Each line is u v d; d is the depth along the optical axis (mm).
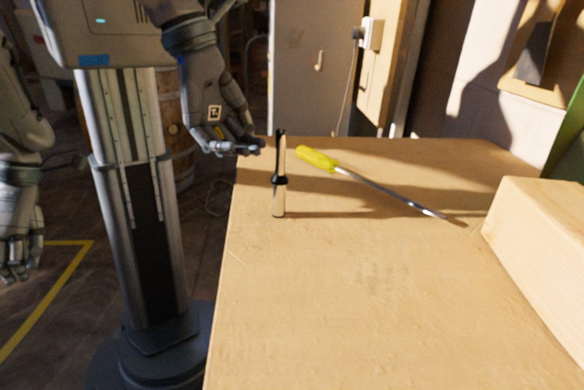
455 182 640
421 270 418
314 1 1145
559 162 571
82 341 1361
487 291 392
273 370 295
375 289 385
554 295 343
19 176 599
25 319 1447
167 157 1015
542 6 705
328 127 1349
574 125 545
